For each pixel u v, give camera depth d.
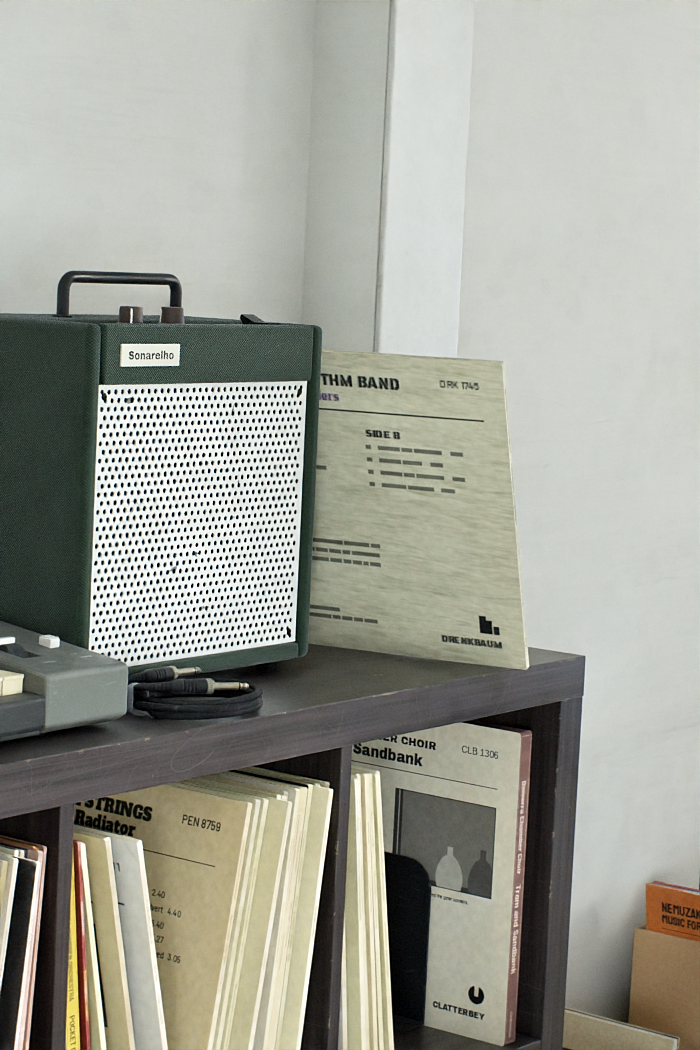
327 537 2.462
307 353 2.322
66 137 2.470
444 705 2.344
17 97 2.412
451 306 2.831
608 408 3.332
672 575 3.513
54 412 2.119
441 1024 2.560
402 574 2.442
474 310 3.061
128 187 2.548
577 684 2.529
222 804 2.170
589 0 3.196
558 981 2.559
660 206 3.386
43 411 2.126
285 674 2.340
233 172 2.676
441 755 2.541
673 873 3.601
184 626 2.232
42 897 1.959
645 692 3.485
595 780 3.402
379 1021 2.339
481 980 2.527
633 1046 3.194
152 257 2.588
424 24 2.737
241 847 2.153
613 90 3.263
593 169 3.243
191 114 2.614
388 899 2.585
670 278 3.427
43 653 2.029
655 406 3.429
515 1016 2.527
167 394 2.183
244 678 2.308
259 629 2.317
